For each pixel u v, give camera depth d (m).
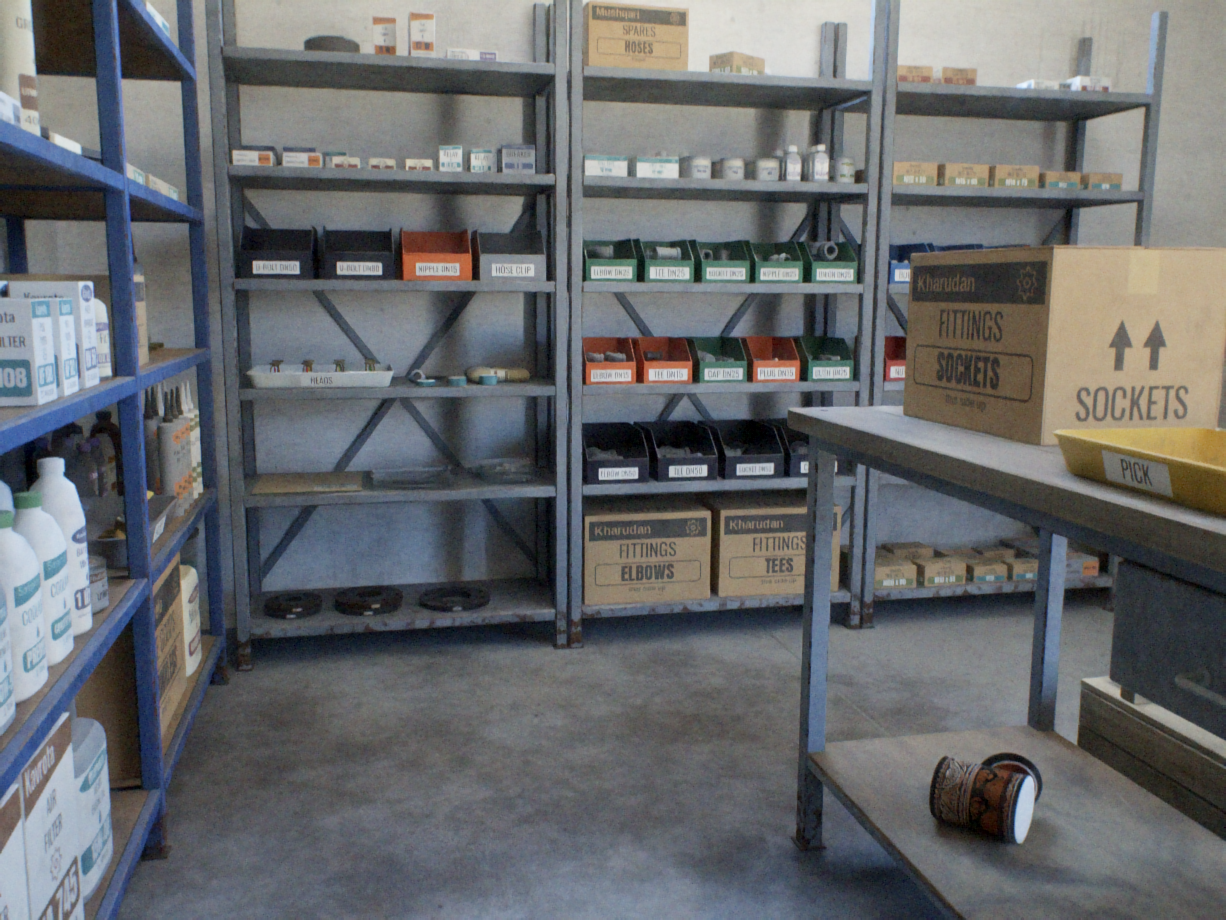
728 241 3.402
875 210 3.281
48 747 1.458
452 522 3.557
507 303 3.490
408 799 2.302
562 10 2.991
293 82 3.200
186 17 2.697
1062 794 1.912
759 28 3.537
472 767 2.457
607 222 3.522
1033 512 1.341
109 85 1.847
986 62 3.729
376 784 2.371
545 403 3.516
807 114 3.616
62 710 1.420
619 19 3.058
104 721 2.058
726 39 3.519
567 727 2.684
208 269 3.276
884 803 1.872
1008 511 1.393
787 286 3.255
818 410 2.006
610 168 3.113
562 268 3.097
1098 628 3.504
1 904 1.263
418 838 2.140
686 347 3.286
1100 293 1.546
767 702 2.855
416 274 3.020
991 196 3.360
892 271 3.337
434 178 2.982
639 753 2.536
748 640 3.358
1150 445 1.355
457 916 1.876
